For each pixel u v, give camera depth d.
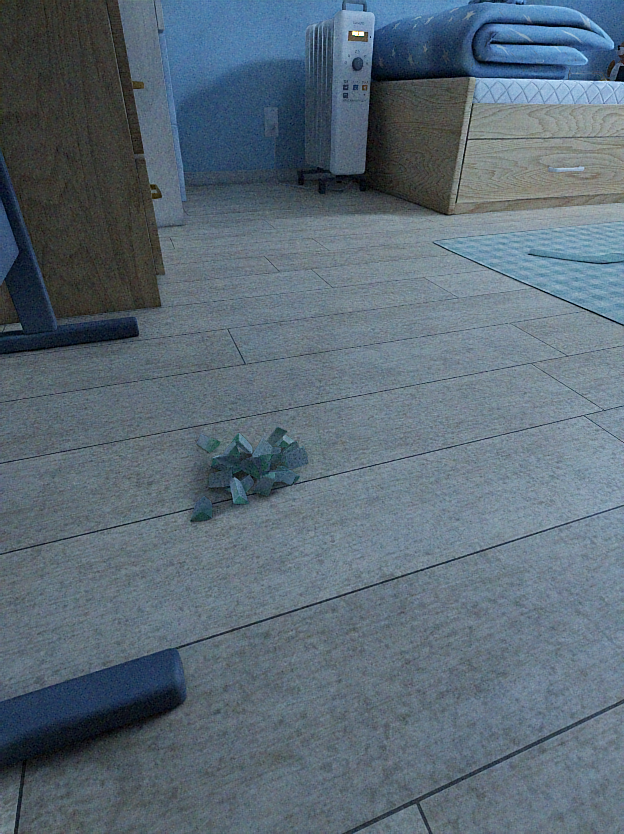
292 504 0.500
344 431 0.610
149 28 1.276
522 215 1.757
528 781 0.298
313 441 0.592
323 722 0.326
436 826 0.280
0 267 0.598
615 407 0.663
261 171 2.358
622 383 0.720
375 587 0.416
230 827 0.278
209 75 2.079
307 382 0.714
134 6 1.242
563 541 0.461
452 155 1.649
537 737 0.319
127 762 0.305
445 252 1.324
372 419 0.633
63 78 0.724
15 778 0.297
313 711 0.331
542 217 1.730
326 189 2.191
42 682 0.346
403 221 1.653
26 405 0.654
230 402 0.665
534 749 0.313
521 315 0.943
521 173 1.749
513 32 1.577
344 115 1.908
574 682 0.349
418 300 1.008
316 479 0.533
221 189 2.188
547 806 0.288
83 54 0.717
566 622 0.390
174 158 1.461
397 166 1.992
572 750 0.313
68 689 0.314
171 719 0.326
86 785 0.295
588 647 0.372
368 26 1.773
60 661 0.359
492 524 0.479
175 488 0.519
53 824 0.279
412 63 1.835
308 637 0.377
